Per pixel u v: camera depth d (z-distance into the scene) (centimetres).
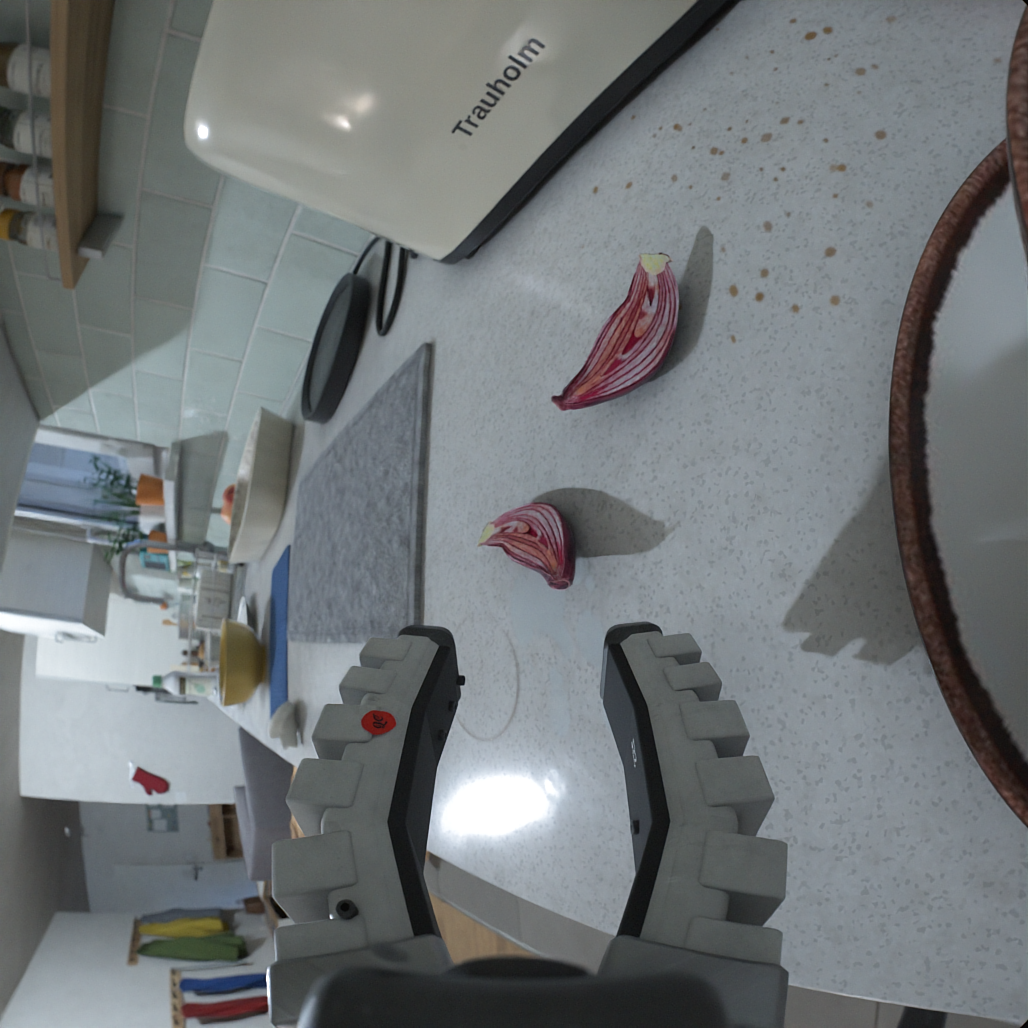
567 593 17.3
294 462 65.7
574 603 17.0
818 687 9.7
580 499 17.5
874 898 7.0
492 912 146.1
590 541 16.8
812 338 10.9
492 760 19.3
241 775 329.0
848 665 9.2
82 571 137.9
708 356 13.7
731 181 13.2
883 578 8.9
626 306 15.0
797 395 11.2
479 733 20.3
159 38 24.2
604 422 17.0
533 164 20.9
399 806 6.5
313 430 57.9
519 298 23.0
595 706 15.3
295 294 60.6
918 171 8.1
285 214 47.7
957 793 6.4
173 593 248.4
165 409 81.1
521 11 13.3
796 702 10.1
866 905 7.1
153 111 30.8
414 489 28.4
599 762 14.7
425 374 30.1
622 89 16.8
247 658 63.3
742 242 12.9
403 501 29.4
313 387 55.1
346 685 8.9
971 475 6.7
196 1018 162.6
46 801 263.8
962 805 6.3
